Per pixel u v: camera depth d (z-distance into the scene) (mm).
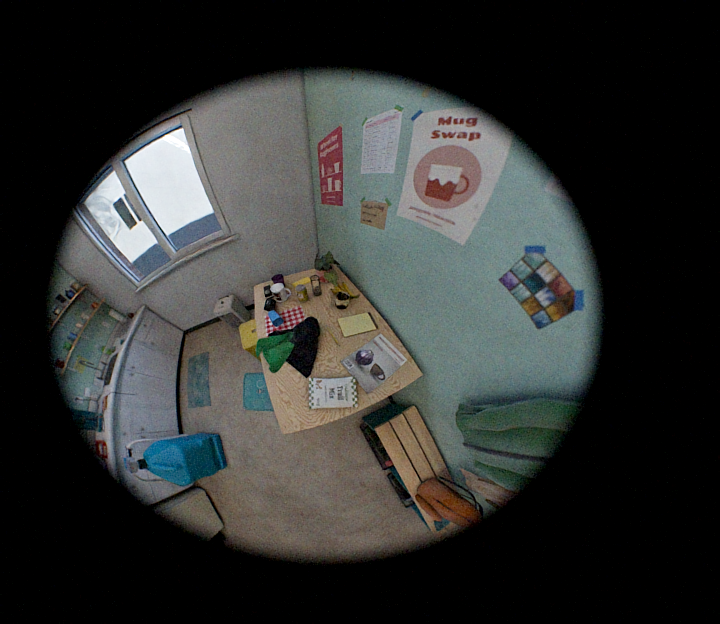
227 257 1034
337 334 667
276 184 657
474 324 251
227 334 1520
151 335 842
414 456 390
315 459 679
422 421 536
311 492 431
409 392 673
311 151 456
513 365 133
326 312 757
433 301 383
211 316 1535
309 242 1271
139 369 546
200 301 1263
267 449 721
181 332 1393
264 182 609
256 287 941
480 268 190
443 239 253
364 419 846
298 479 530
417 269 398
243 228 879
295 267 1491
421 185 199
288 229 1063
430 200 212
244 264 1187
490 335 204
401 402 797
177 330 1320
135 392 391
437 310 378
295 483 497
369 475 532
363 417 905
